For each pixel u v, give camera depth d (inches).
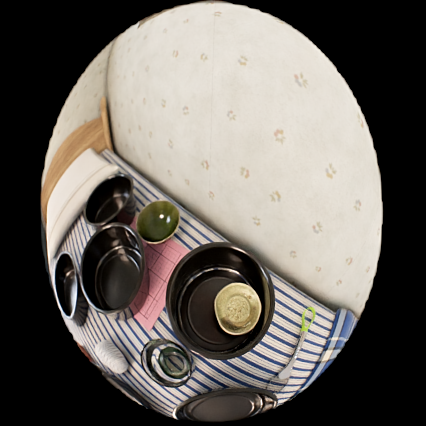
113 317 10.72
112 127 33.61
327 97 6.78
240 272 15.75
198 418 4.72
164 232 17.79
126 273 14.81
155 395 6.76
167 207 18.36
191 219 19.96
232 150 15.98
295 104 9.44
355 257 10.09
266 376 8.82
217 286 14.99
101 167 20.44
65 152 21.00
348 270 11.38
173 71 14.52
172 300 11.64
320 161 10.29
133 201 19.03
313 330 10.92
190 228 19.14
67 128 19.20
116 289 13.47
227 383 8.82
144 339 11.04
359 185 7.66
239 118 13.56
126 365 7.53
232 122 14.26
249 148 14.60
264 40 7.24
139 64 16.39
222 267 16.21
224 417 4.95
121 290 13.53
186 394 7.73
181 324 12.52
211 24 8.23
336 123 7.39
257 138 13.50
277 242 17.88
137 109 22.60
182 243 17.86
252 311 12.92
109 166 21.61
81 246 16.01
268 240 18.72
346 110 5.67
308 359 8.62
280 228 16.66
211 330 12.30
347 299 12.19
